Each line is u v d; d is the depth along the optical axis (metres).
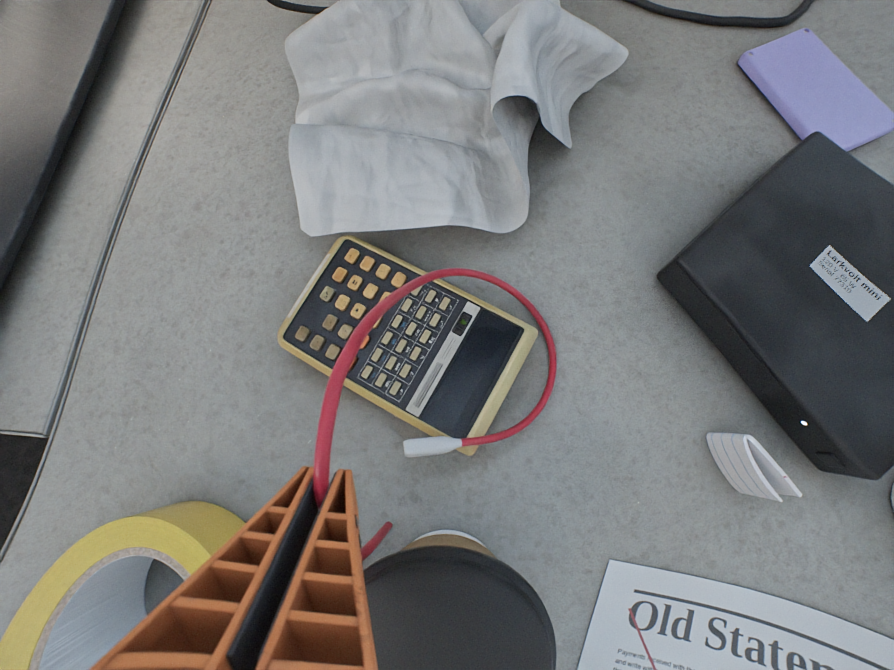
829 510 0.224
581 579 0.220
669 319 0.255
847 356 0.210
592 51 0.234
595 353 0.251
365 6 0.249
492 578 0.133
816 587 0.214
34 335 0.261
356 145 0.239
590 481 0.233
